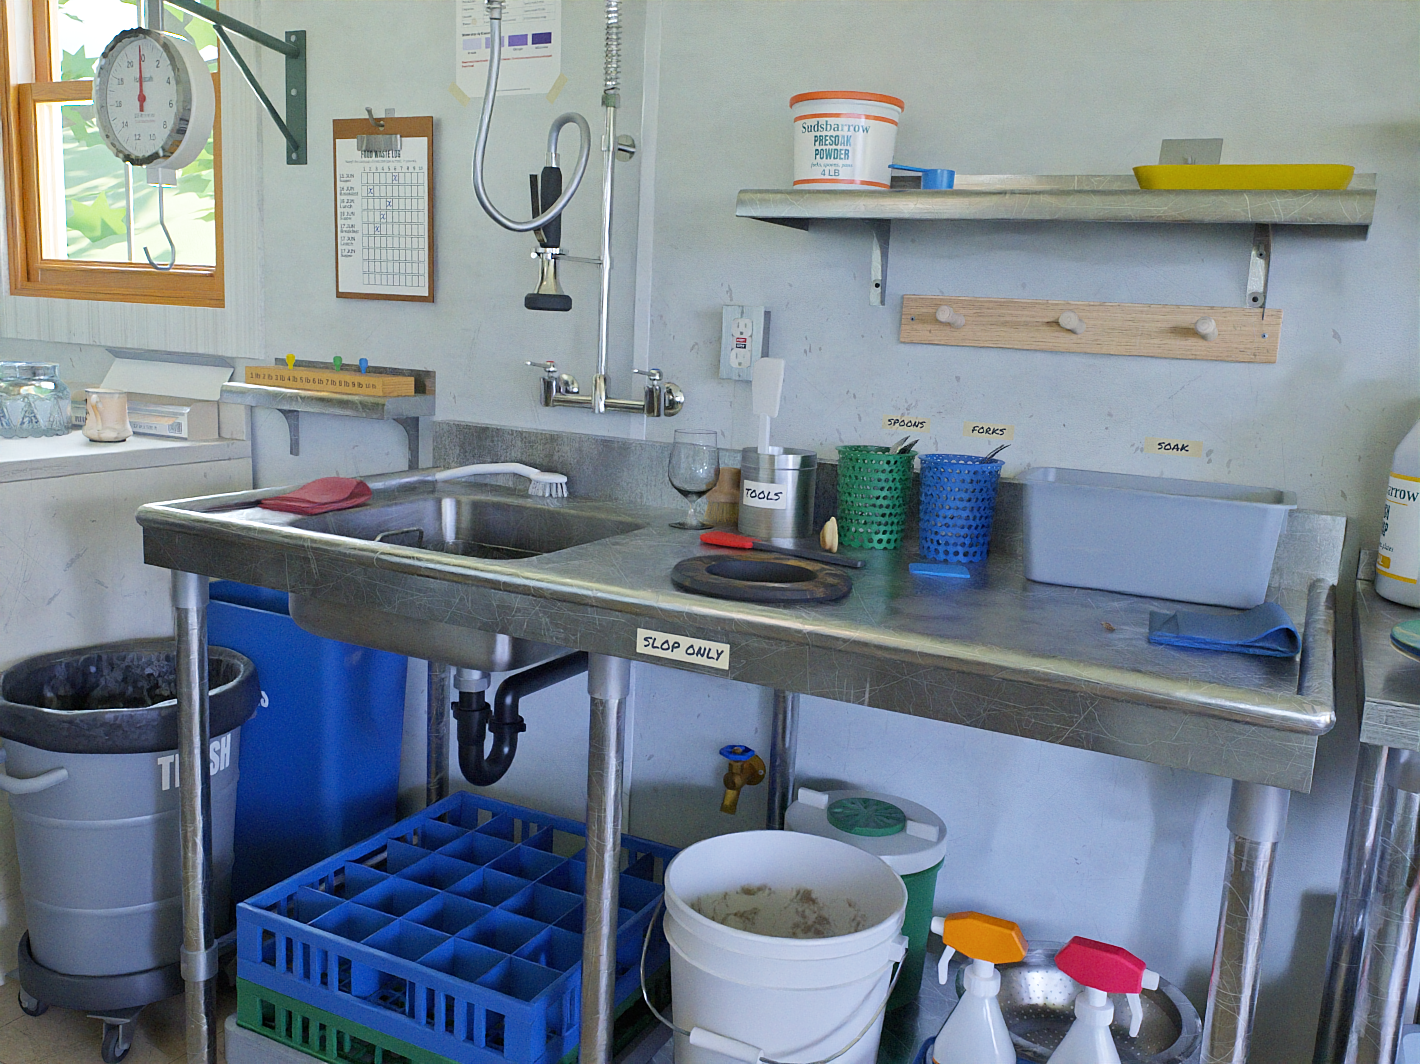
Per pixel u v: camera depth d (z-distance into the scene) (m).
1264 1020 1.698
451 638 1.539
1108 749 1.090
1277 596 1.512
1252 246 1.574
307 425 2.364
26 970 1.882
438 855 1.908
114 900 1.839
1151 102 1.607
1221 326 1.590
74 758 1.776
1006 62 1.684
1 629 1.992
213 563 1.583
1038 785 1.799
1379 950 1.076
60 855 1.816
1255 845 1.066
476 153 1.672
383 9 2.151
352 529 1.801
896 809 1.745
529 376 2.113
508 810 2.079
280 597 2.409
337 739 2.123
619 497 2.004
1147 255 1.635
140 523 1.623
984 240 1.730
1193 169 1.405
